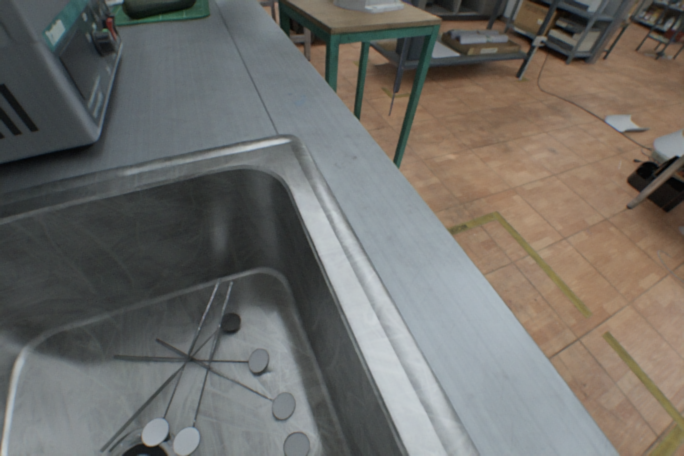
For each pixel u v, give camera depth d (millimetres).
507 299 1179
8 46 185
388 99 2215
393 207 256
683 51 4483
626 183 1766
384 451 171
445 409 154
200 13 582
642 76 3225
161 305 354
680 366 1022
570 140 2046
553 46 3216
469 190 1599
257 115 338
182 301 360
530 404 161
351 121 343
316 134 320
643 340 1088
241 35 513
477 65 2845
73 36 249
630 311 1172
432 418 152
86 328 327
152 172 261
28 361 296
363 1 763
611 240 1433
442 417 152
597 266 1318
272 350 331
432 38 827
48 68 207
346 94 2221
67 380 290
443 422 150
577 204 1594
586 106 2462
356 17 736
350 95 2214
